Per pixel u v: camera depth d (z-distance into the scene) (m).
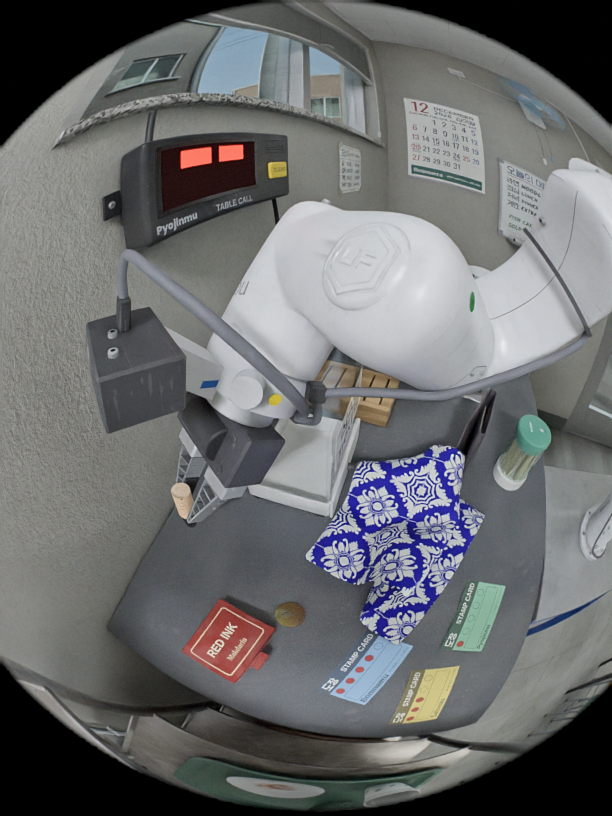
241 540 0.347
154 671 0.303
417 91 0.655
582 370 1.337
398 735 0.123
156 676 0.304
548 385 1.534
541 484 0.374
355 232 0.117
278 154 0.304
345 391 0.190
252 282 0.177
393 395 0.180
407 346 0.113
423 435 0.458
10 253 0.077
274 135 0.274
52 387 0.176
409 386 0.535
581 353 1.280
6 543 0.098
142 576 0.296
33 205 0.072
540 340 0.163
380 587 0.268
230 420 0.207
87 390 0.218
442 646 0.231
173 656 0.219
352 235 0.117
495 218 1.090
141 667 0.269
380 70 0.568
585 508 0.393
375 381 0.496
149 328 0.148
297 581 0.311
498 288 0.182
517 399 0.509
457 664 0.207
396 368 0.131
